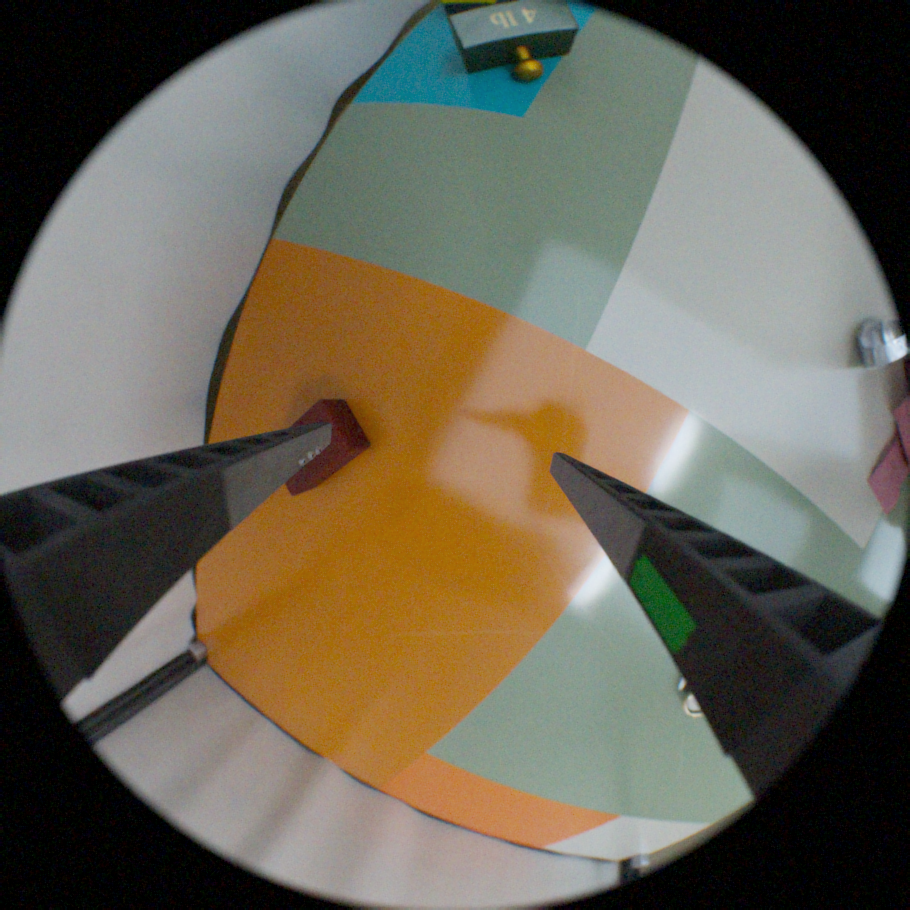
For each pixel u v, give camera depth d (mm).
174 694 360
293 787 327
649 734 241
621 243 198
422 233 237
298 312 279
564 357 224
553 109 187
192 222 193
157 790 196
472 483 256
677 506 214
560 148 194
